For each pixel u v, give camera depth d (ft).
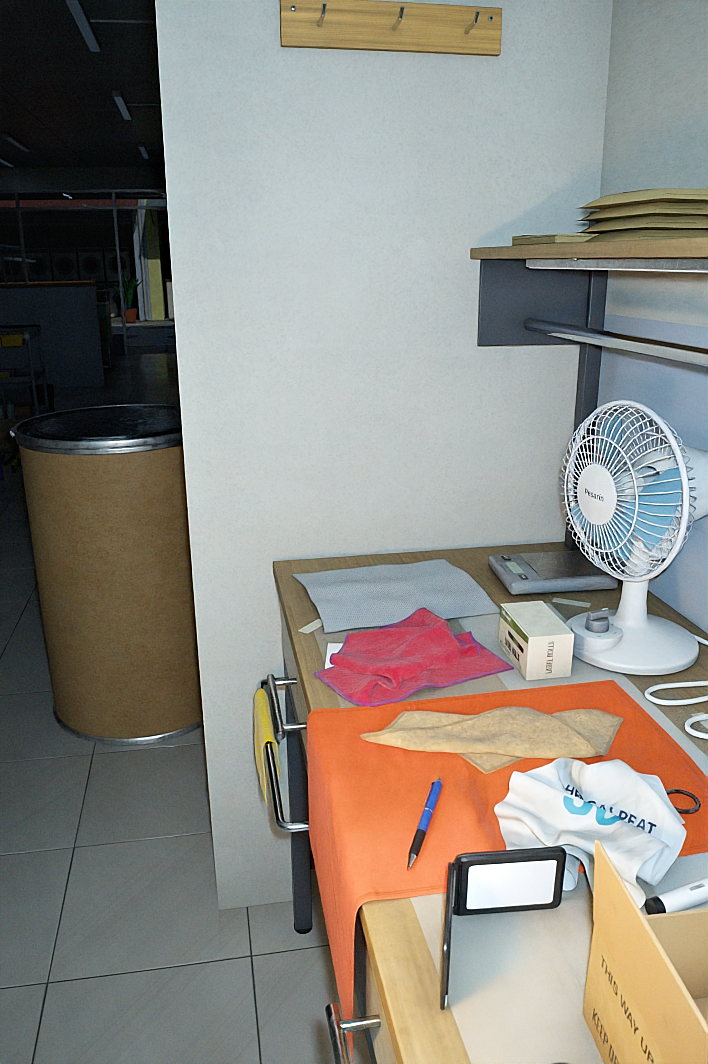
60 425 7.491
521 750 2.869
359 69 4.200
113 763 7.437
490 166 4.474
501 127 4.419
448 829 2.514
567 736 2.922
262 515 4.866
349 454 4.846
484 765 2.833
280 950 5.378
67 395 28.488
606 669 3.517
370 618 4.004
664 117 3.930
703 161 3.654
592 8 4.306
